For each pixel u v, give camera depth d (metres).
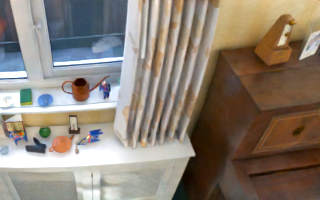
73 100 1.465
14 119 1.476
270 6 1.088
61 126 1.531
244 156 1.076
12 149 1.432
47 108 1.439
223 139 1.157
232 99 1.085
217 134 1.217
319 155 1.019
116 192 1.531
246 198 0.952
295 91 0.915
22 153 1.404
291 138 1.004
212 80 1.274
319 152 1.030
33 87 1.576
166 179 1.413
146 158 1.280
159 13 1.008
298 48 1.101
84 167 1.339
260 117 0.920
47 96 1.503
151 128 1.311
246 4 1.089
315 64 1.004
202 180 1.373
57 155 1.371
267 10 1.099
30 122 1.539
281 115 0.918
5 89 1.596
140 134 1.403
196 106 1.433
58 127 1.528
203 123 1.378
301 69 0.998
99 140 1.411
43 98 1.500
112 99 1.432
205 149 1.347
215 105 1.242
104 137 1.428
